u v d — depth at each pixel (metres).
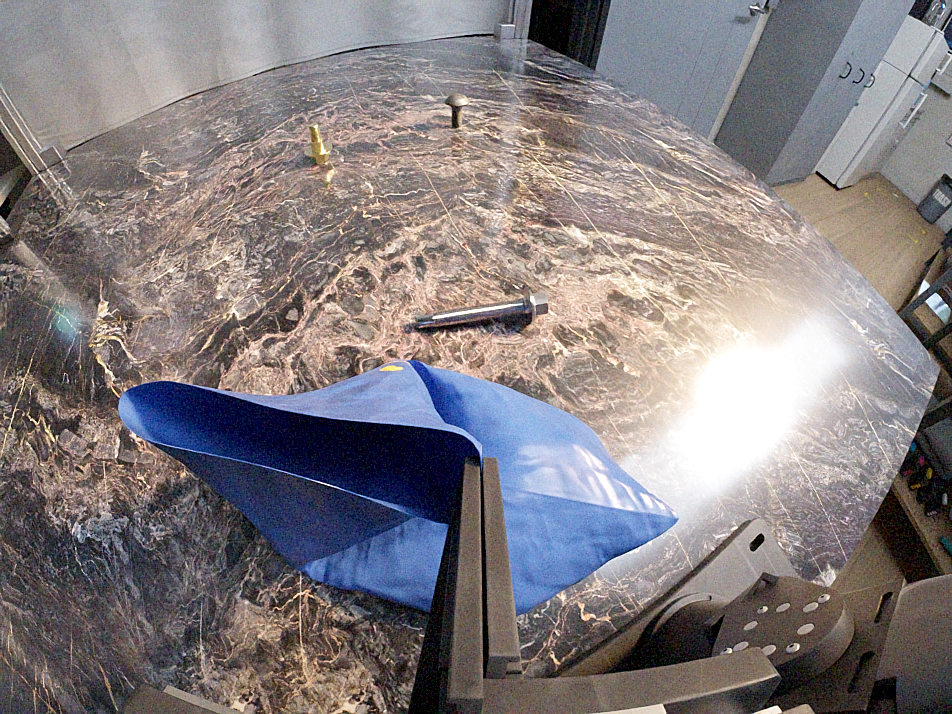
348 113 0.477
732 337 0.293
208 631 0.159
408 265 0.313
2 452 0.189
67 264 0.308
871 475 0.224
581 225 0.354
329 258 0.314
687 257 0.343
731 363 0.278
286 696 0.146
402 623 0.176
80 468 0.197
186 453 0.107
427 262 0.315
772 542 0.191
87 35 0.366
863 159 1.948
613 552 0.177
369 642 0.169
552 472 0.188
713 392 0.263
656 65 1.311
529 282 0.309
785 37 1.320
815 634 0.069
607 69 1.285
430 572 0.169
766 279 0.339
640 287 0.315
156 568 0.173
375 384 0.183
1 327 0.256
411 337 0.275
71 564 0.160
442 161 0.404
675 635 0.148
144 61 0.466
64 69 0.382
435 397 0.240
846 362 0.287
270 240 0.326
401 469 0.198
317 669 0.157
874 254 1.799
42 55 0.340
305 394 0.164
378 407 0.147
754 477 0.226
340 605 0.178
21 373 0.230
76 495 0.186
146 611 0.157
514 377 0.262
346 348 0.267
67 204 0.377
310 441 0.218
